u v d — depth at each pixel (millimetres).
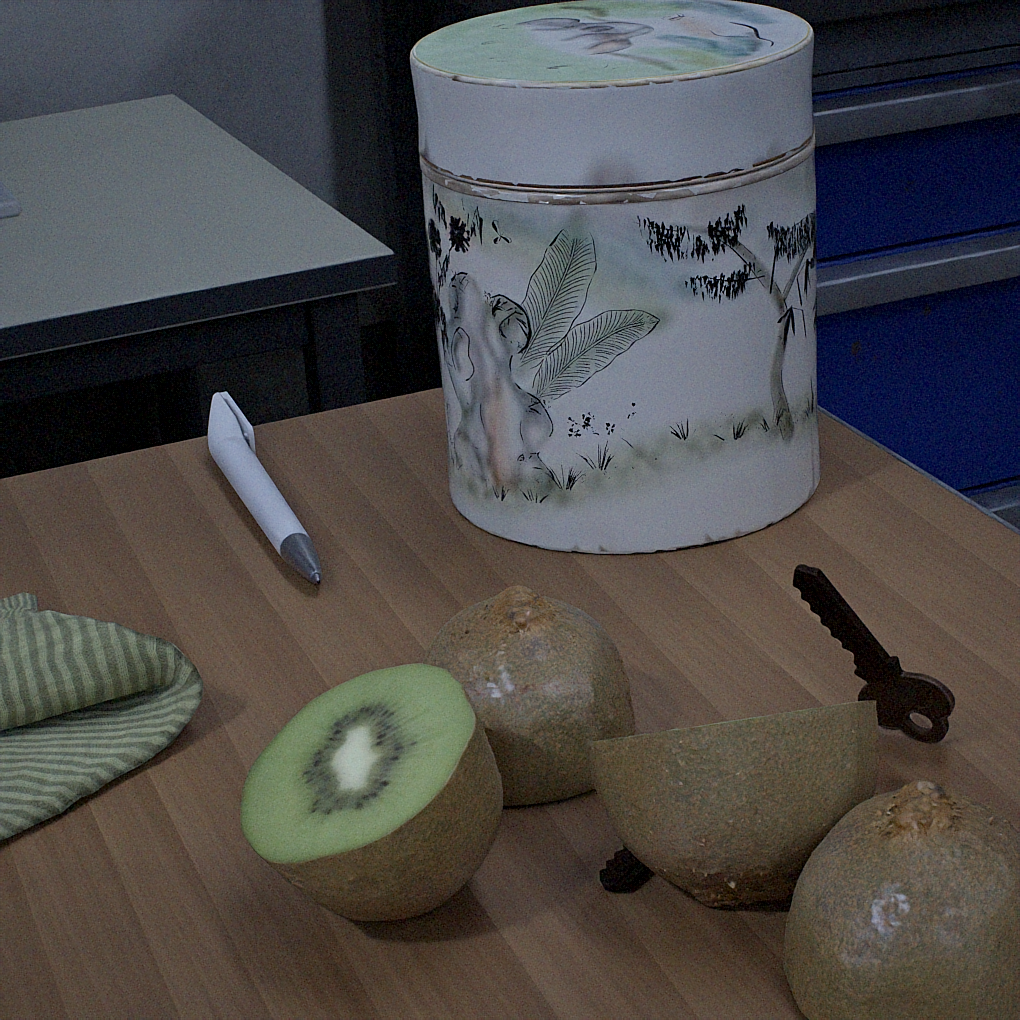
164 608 628
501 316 625
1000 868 432
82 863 510
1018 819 501
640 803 463
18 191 1875
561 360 621
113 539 673
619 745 464
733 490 639
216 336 1649
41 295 1609
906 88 1773
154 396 2345
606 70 601
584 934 472
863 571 620
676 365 620
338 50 2294
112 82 2218
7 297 1611
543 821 514
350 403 1698
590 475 633
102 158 1954
